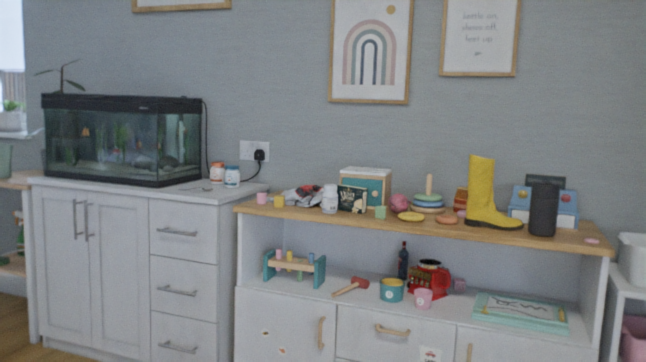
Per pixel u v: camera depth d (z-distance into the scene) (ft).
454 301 5.868
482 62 6.053
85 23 8.141
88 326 7.026
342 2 6.563
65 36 8.319
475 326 5.217
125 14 7.845
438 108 6.352
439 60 6.276
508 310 5.493
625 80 5.601
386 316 5.479
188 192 6.365
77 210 6.830
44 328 7.341
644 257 4.898
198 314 6.332
